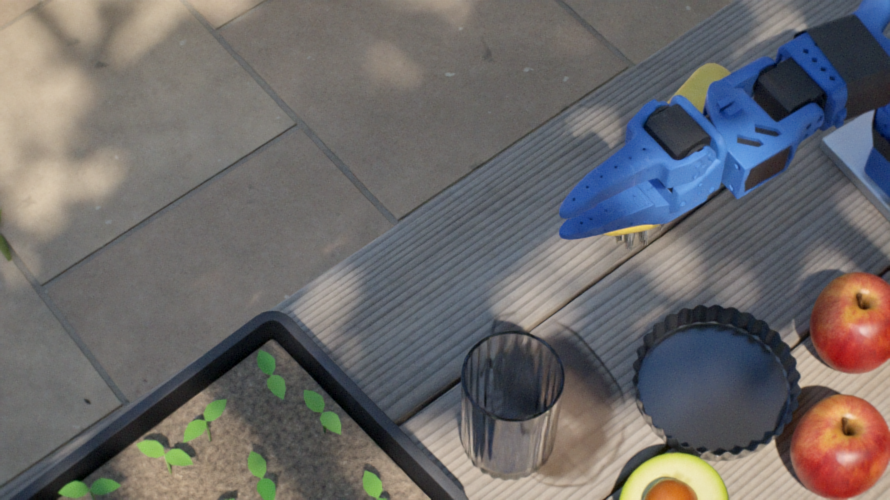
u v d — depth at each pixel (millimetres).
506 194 1214
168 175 2276
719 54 1292
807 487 1058
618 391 1123
